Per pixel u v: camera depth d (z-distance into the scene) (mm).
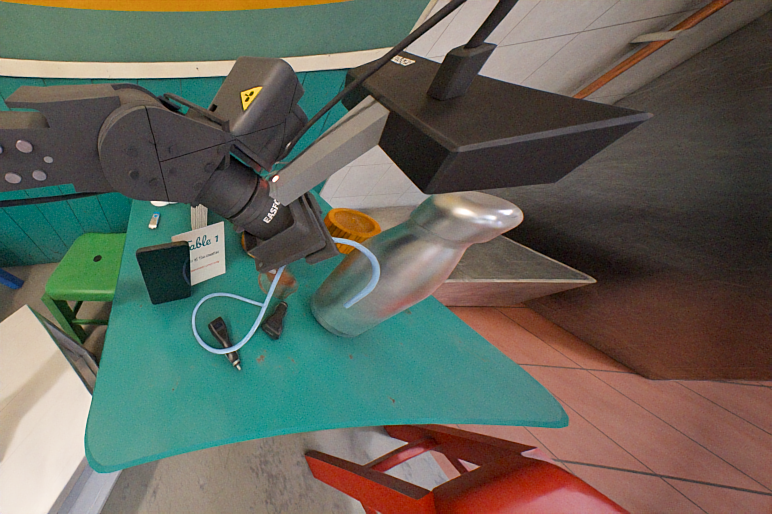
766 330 802
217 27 608
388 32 665
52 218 1035
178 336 326
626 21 744
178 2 570
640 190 883
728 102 806
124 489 665
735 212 803
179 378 287
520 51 751
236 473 678
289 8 600
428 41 693
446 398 282
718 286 827
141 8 572
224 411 264
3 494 348
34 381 436
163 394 276
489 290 909
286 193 173
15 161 101
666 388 913
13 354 474
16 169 103
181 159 121
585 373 918
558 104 81
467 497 407
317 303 324
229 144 129
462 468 589
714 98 816
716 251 822
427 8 645
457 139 84
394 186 1098
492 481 424
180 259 285
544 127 77
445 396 283
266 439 725
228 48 642
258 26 616
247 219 183
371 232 412
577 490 425
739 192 799
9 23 580
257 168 170
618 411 853
